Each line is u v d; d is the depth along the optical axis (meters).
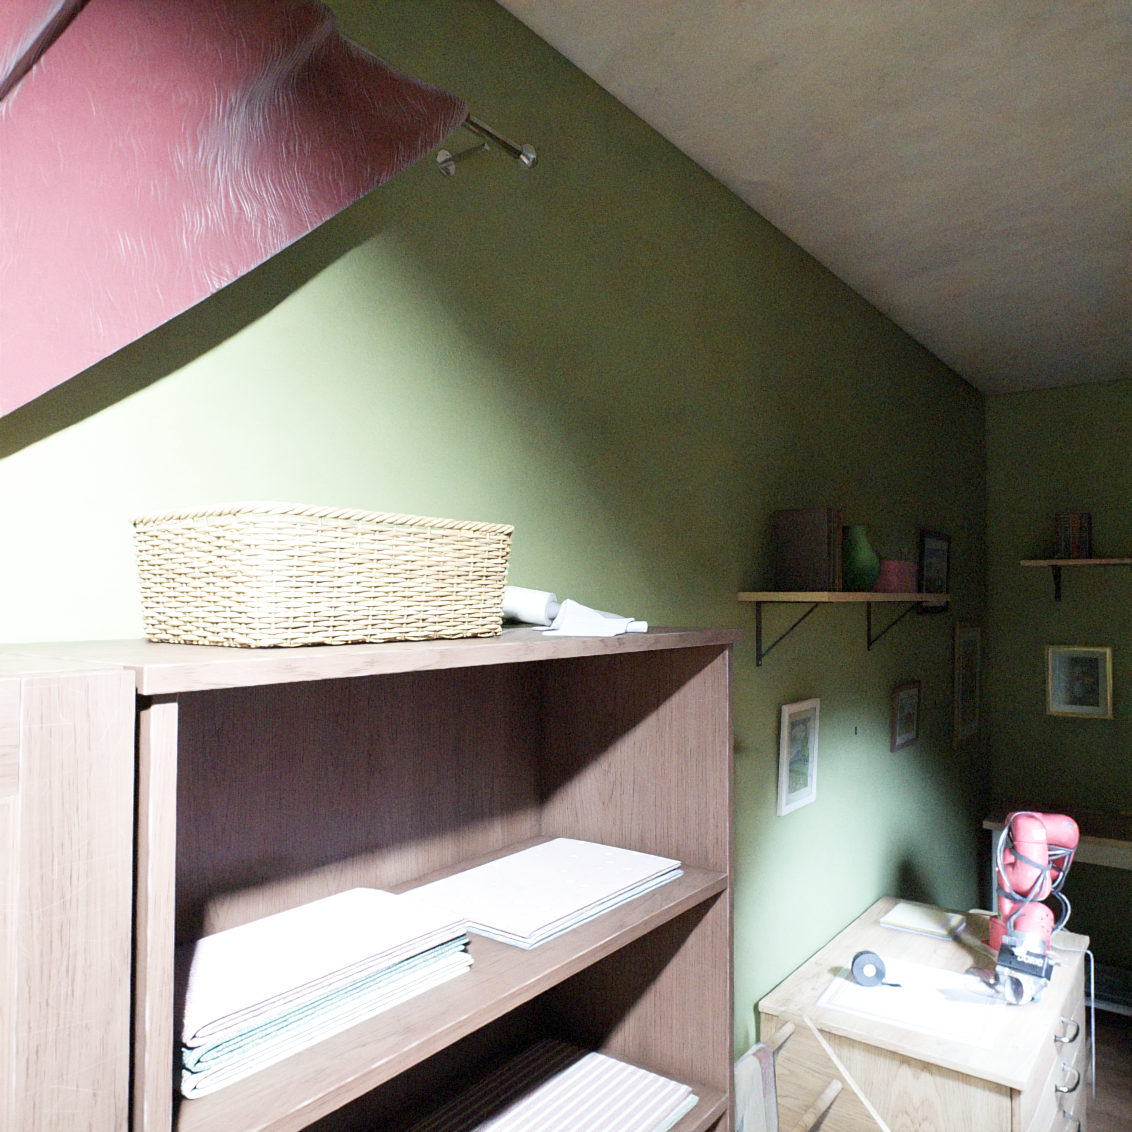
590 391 1.702
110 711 0.577
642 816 1.403
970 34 1.584
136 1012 0.622
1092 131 1.912
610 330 1.760
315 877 1.151
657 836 1.386
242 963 0.844
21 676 0.543
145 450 1.004
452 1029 0.850
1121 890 4.024
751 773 2.239
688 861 1.352
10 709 0.530
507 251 1.512
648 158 1.885
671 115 1.853
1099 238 2.481
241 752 1.068
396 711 1.266
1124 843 3.543
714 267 2.119
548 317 1.601
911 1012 2.159
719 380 2.131
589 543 1.692
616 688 1.439
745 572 2.229
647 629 1.288
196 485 1.052
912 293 2.935
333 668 0.730
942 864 3.662
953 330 3.340
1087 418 4.150
